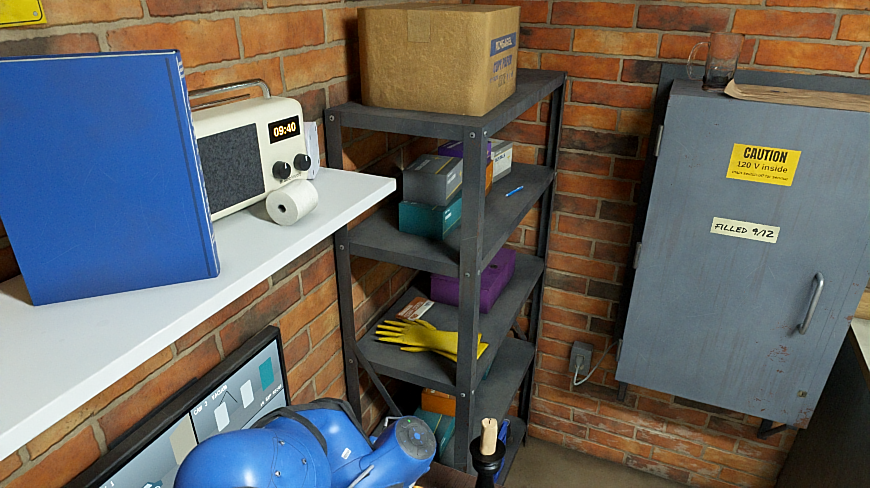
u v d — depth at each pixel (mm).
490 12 1069
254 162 812
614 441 2233
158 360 901
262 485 473
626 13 1584
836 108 1259
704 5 1498
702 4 1499
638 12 1571
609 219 1860
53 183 559
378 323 1599
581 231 1918
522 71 1673
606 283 1961
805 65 1460
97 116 548
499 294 1735
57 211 571
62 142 547
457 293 1659
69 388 485
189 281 656
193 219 627
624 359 1750
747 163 1374
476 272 1196
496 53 1155
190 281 657
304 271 1242
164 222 617
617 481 2193
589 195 1854
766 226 1416
